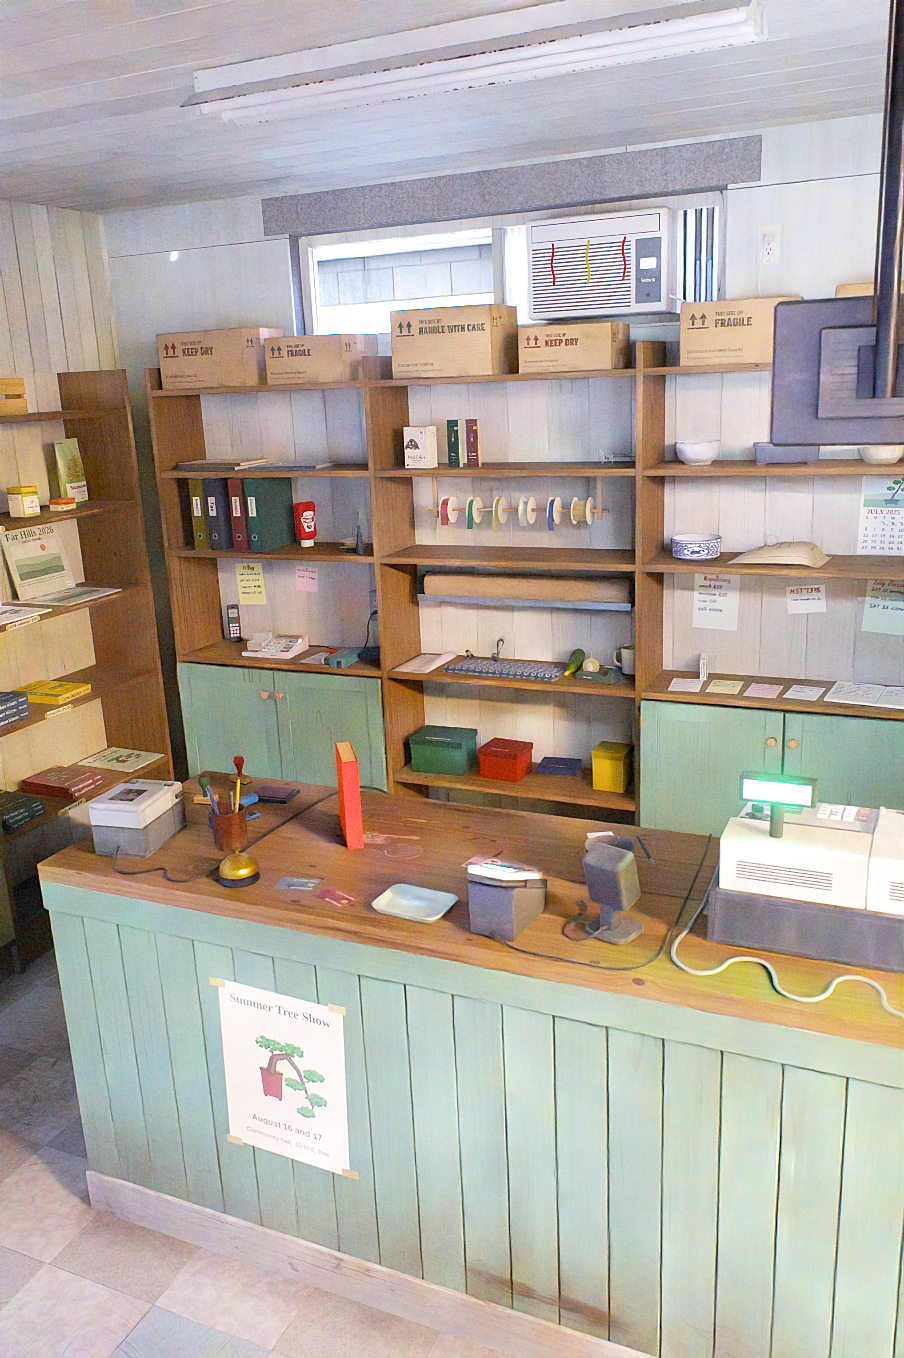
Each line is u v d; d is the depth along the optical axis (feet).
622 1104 6.348
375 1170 7.307
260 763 13.909
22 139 9.724
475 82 7.534
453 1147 6.969
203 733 14.172
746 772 6.191
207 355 12.799
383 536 12.522
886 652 11.360
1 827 11.772
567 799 12.284
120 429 13.219
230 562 14.527
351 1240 7.577
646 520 11.249
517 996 6.412
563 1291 6.903
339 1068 7.195
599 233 11.382
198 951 7.458
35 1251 8.251
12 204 12.743
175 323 14.046
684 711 11.357
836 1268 6.048
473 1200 7.016
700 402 11.478
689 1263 6.446
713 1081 6.058
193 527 13.579
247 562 14.413
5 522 11.732
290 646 13.742
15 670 13.130
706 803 11.543
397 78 7.270
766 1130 6.000
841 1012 5.632
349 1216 7.523
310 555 12.851
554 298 11.766
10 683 13.073
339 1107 7.287
